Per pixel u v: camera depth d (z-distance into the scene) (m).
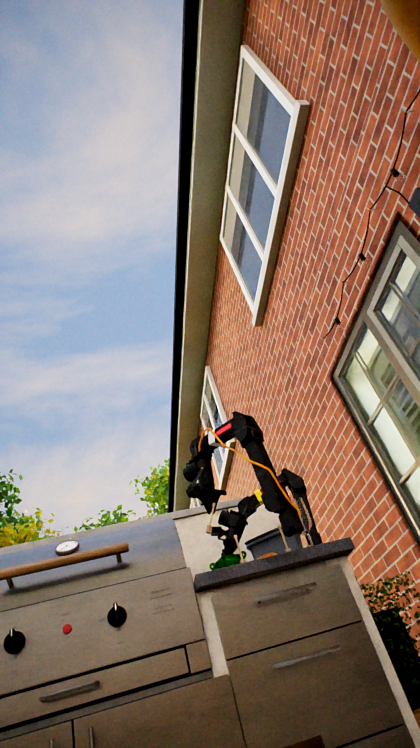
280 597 1.466
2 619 1.350
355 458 3.043
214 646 1.381
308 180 3.154
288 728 1.255
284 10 3.159
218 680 1.310
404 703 1.335
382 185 2.399
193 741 1.218
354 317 2.826
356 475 3.061
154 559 1.551
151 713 1.247
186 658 1.339
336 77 2.669
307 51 2.940
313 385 3.507
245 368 5.109
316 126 2.957
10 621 1.349
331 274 3.024
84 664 1.300
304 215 3.279
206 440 1.764
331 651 1.346
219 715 1.259
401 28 0.521
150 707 1.255
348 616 1.449
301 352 3.636
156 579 1.461
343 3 2.512
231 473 6.377
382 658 1.403
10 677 1.265
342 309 2.950
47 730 1.204
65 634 1.342
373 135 2.415
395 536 2.715
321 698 1.306
